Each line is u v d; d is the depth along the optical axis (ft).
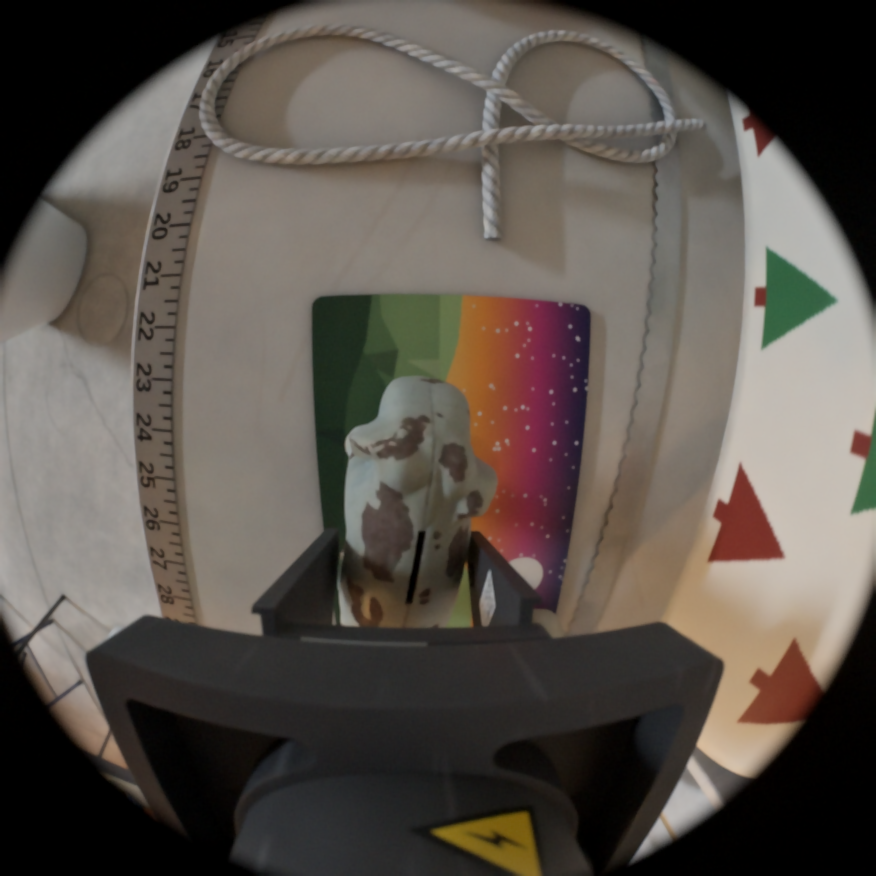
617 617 0.819
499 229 0.548
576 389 0.648
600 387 0.661
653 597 0.822
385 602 0.407
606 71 0.487
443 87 0.484
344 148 0.482
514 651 0.191
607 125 0.528
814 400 0.388
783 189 0.375
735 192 0.584
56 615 3.606
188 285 0.525
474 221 0.562
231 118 0.450
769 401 0.488
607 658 0.173
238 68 0.411
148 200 2.648
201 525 0.631
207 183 0.481
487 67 0.476
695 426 0.712
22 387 2.833
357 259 0.557
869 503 0.287
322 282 0.559
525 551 0.717
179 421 0.580
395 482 0.359
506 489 0.678
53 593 3.518
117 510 3.402
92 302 2.812
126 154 2.412
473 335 0.603
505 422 0.646
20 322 1.988
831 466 0.354
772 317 0.471
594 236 0.588
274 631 0.220
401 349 0.595
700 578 0.611
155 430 0.573
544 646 0.194
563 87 0.498
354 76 0.458
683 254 0.613
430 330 0.593
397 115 0.493
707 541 0.614
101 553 3.492
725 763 0.400
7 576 3.329
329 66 0.444
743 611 0.478
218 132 0.433
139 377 0.545
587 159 0.547
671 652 0.166
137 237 2.738
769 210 0.426
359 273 0.563
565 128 0.477
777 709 0.354
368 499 0.403
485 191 0.531
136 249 2.772
